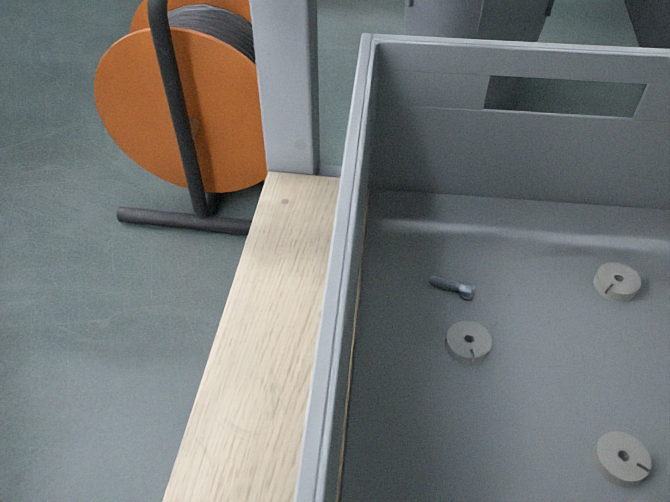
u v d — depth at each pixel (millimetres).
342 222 316
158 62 660
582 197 521
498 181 517
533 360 421
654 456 377
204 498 371
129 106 756
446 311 448
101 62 714
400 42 433
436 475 368
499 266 476
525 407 398
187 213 849
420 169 516
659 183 502
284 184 556
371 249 487
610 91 1083
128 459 640
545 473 369
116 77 727
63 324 751
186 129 724
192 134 736
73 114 1031
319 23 1236
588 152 486
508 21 864
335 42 1188
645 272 473
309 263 494
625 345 429
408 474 368
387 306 450
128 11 1262
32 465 636
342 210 321
